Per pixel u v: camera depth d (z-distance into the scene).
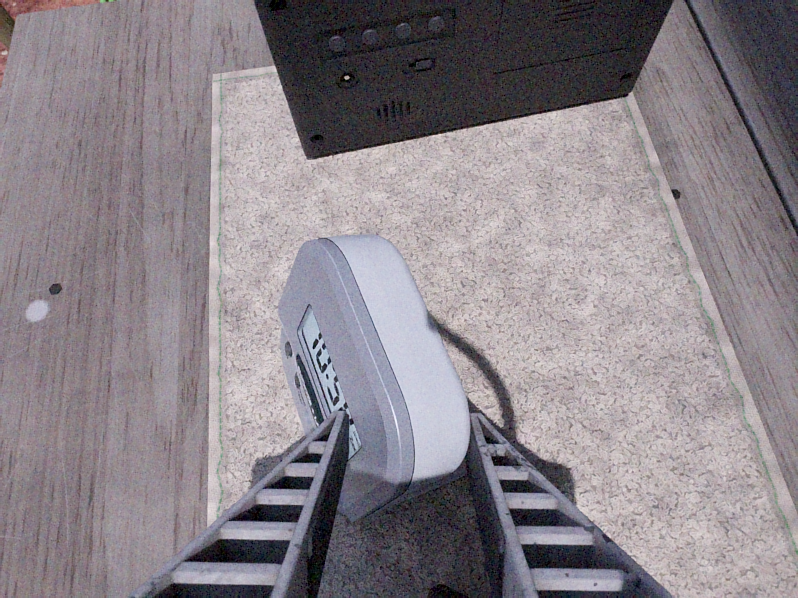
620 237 0.242
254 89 0.285
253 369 0.226
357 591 0.192
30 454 0.221
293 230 0.251
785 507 0.196
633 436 0.208
